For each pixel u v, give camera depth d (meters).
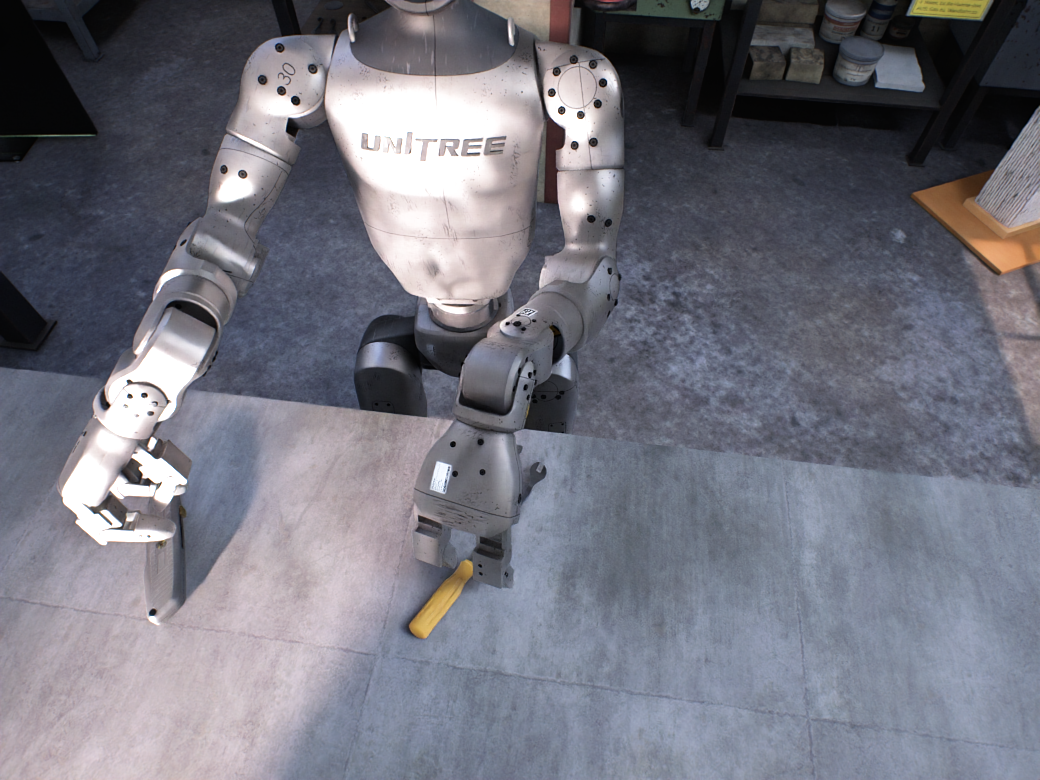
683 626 0.623
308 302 1.935
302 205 2.189
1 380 0.790
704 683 0.594
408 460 0.727
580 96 0.597
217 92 2.587
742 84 2.220
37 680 0.594
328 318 1.899
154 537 0.611
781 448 1.649
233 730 0.571
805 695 0.588
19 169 2.304
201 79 2.642
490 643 0.614
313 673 0.599
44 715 0.578
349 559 0.661
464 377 0.517
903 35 2.376
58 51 2.774
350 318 1.899
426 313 0.893
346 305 1.929
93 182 2.261
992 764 0.556
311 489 0.706
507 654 0.608
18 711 0.579
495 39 0.595
